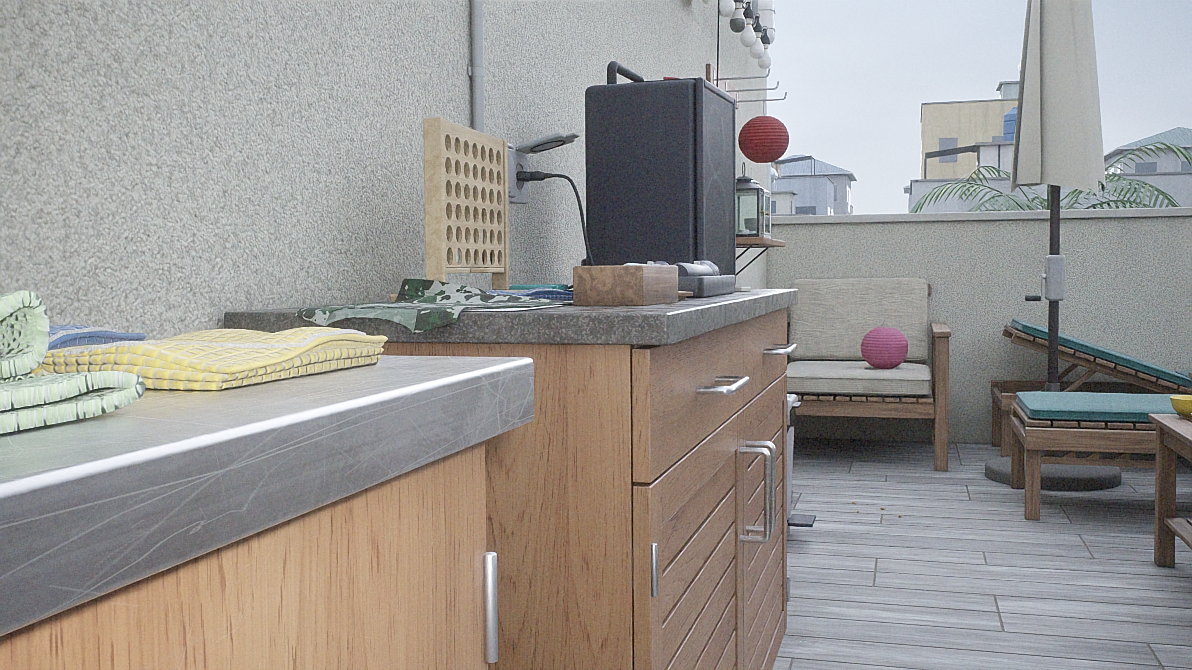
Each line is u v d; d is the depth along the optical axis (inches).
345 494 13.47
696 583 51.05
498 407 18.40
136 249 40.69
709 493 54.22
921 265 210.02
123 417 12.17
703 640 52.88
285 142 50.30
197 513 10.65
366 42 57.69
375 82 58.68
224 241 45.88
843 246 213.80
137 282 40.75
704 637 53.14
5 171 34.81
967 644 97.79
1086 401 150.45
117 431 11.09
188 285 43.62
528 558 42.72
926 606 108.82
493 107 75.23
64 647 10.07
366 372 17.38
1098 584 115.96
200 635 12.00
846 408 184.65
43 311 12.54
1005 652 95.72
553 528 42.37
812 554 128.94
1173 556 122.18
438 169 54.29
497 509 42.96
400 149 61.60
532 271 83.18
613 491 41.63
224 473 11.06
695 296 60.80
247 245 47.47
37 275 36.10
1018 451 165.69
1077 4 166.50
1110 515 147.96
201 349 15.58
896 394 182.11
